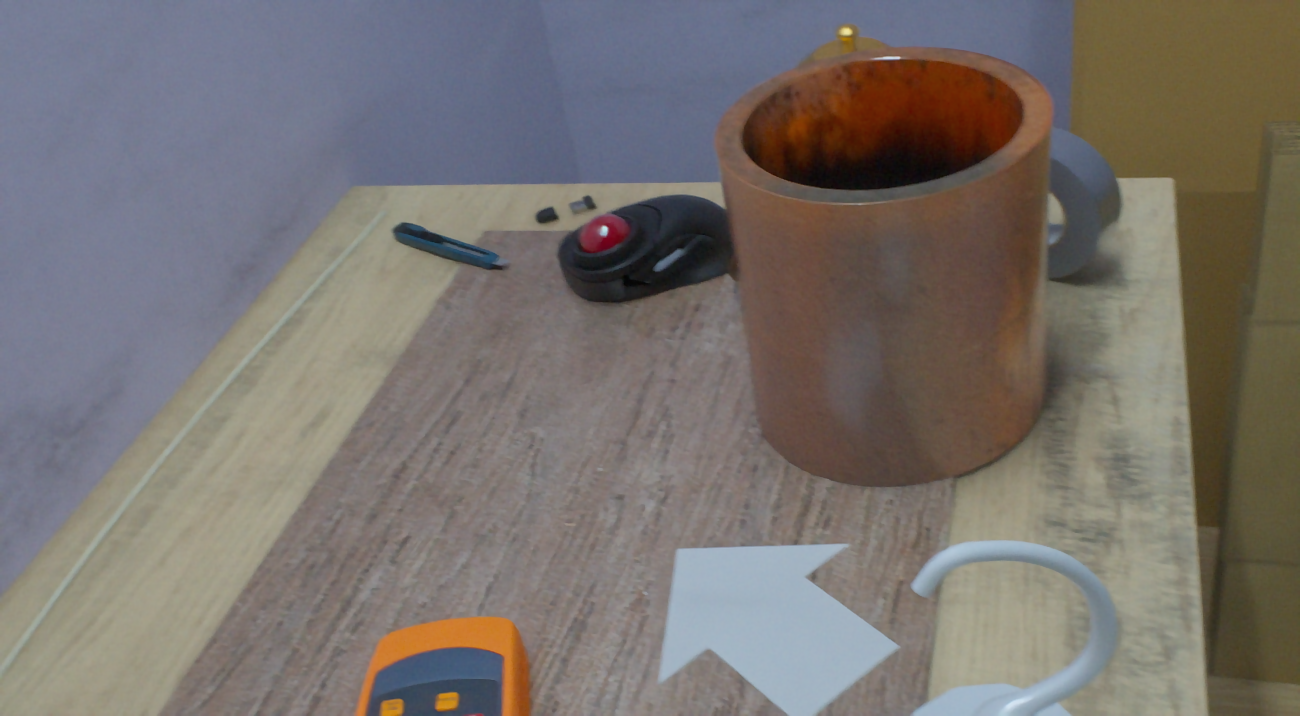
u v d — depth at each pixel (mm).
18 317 819
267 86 1059
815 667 654
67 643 767
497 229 1075
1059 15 1417
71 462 867
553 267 1006
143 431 929
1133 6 1343
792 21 1505
